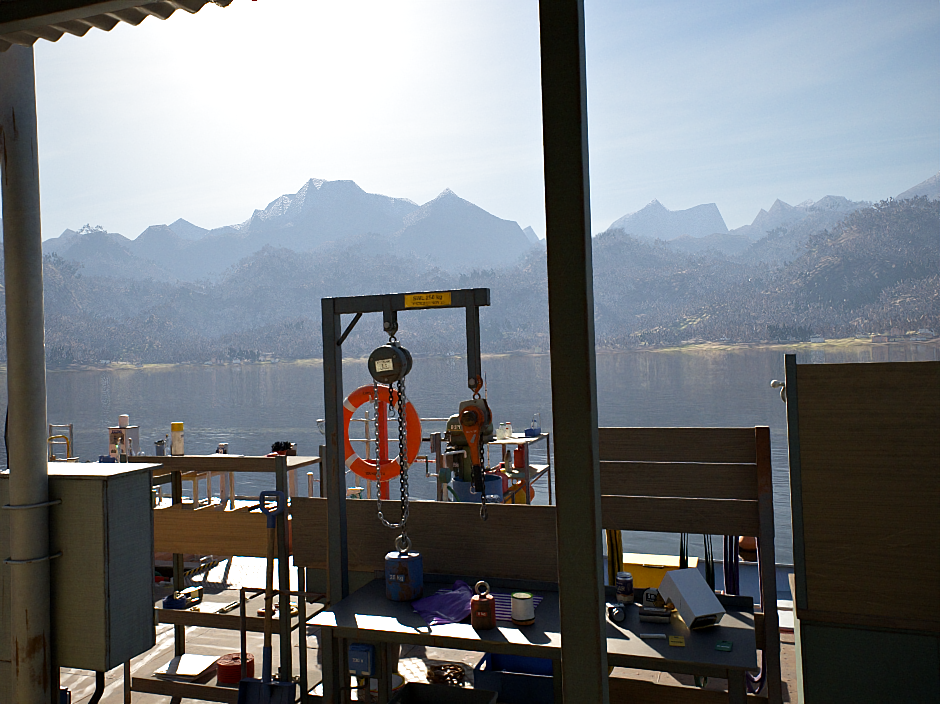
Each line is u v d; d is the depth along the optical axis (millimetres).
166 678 4109
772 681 3023
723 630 2750
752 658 2501
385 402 5812
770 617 3024
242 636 3767
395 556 3213
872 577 2902
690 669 2534
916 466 2853
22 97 2065
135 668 4738
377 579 3507
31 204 2071
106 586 2060
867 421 2906
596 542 1156
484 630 2815
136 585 2159
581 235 1160
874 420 2898
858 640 2930
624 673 4400
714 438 3140
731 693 2487
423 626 2878
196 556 7260
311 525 3712
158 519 4021
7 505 2063
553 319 1174
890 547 2882
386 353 3141
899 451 2871
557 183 1172
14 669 2040
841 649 2950
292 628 3814
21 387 2044
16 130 2055
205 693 3919
